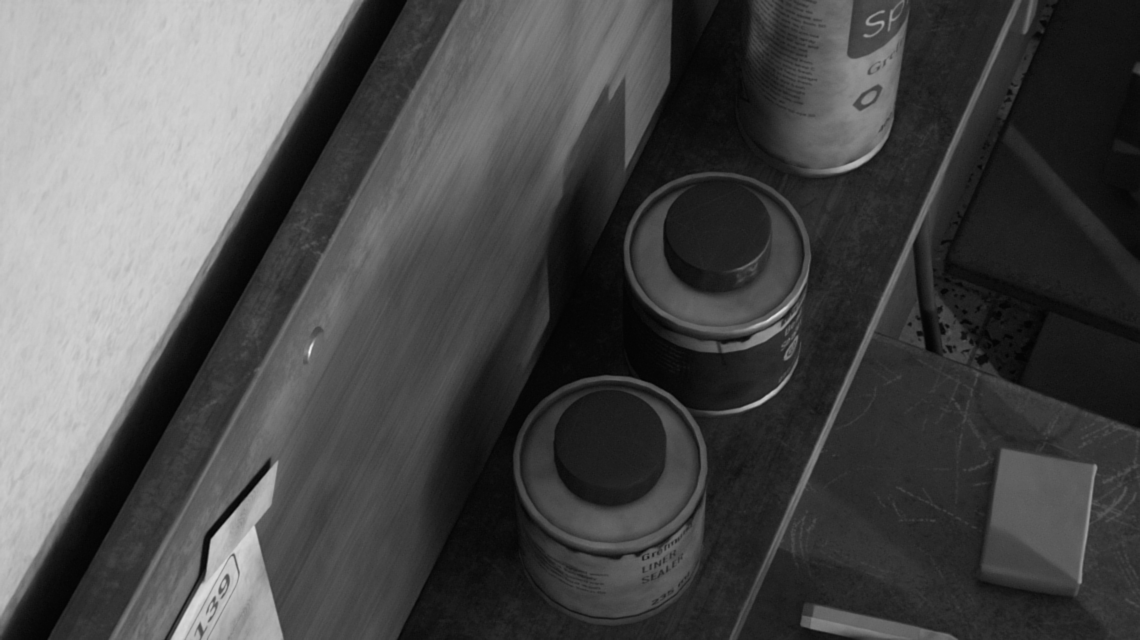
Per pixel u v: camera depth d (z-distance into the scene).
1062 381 2.783
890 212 1.246
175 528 0.848
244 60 0.851
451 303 1.051
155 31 0.780
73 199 0.768
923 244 1.790
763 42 1.187
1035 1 1.372
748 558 1.171
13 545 0.817
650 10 1.182
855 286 1.229
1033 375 2.786
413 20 0.929
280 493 0.934
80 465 0.844
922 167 1.257
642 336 1.169
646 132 1.258
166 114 0.809
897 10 1.166
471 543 1.177
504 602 1.164
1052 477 1.752
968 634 1.729
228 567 0.904
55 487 0.831
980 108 2.772
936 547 1.756
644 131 1.254
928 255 1.802
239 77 0.853
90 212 0.782
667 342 1.156
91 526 0.871
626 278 1.158
